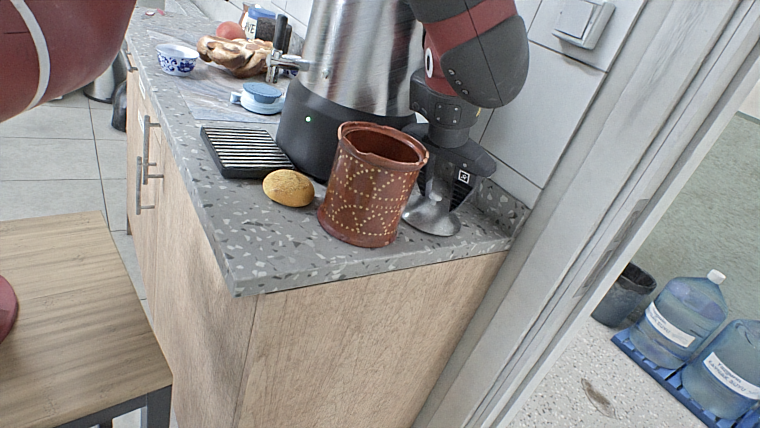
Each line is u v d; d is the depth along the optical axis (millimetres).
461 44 376
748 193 1920
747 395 1736
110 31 443
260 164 663
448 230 688
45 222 638
